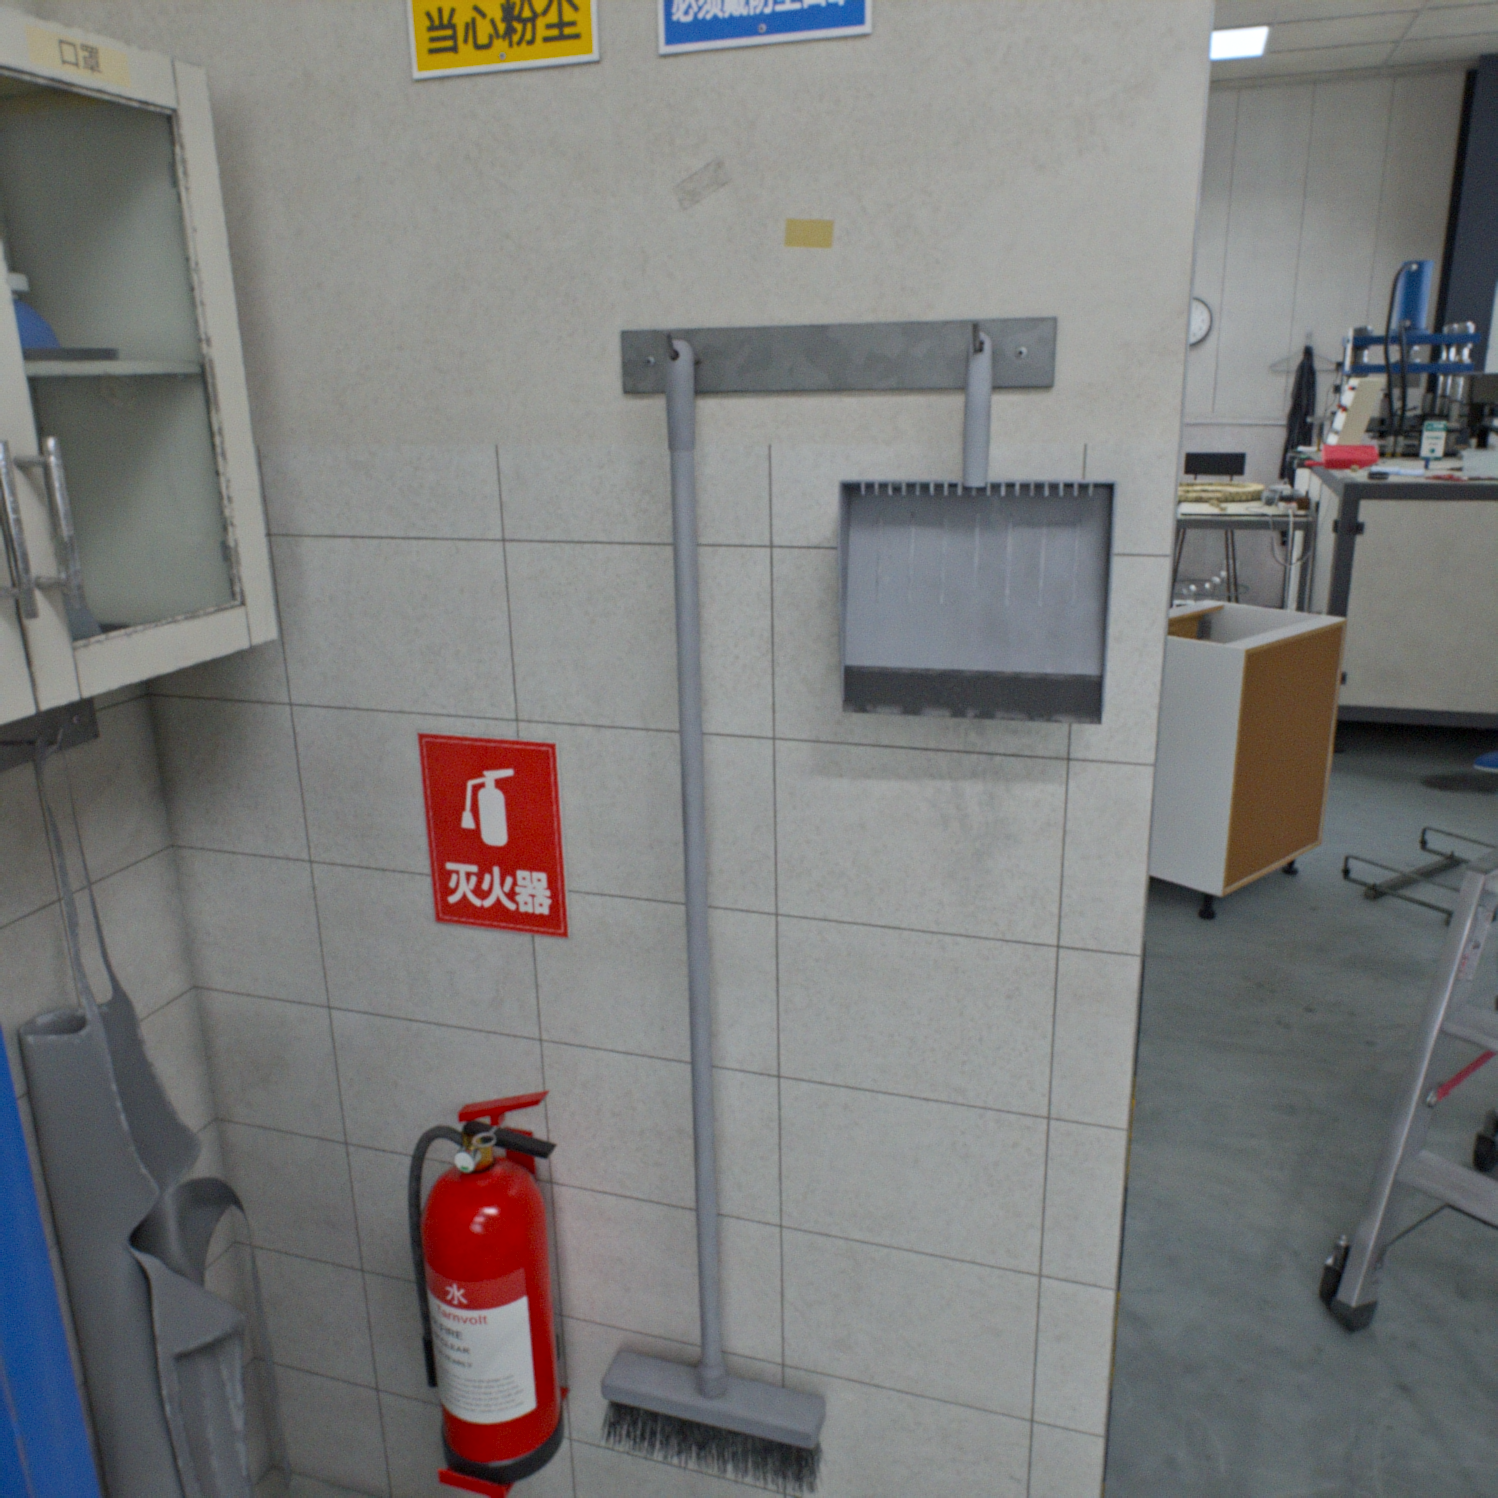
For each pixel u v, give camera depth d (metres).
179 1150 1.547
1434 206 6.955
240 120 1.329
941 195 1.140
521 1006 1.539
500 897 1.499
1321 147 7.040
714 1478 1.656
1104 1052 1.322
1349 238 7.119
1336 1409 1.993
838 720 1.310
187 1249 1.604
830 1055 1.425
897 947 1.362
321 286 1.354
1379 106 6.906
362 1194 1.709
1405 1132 2.095
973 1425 1.506
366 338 1.355
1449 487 4.868
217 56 1.317
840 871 1.358
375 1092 1.651
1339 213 7.101
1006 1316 1.449
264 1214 1.779
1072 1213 1.386
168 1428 1.540
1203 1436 1.948
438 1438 1.797
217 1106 1.748
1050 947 1.308
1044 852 1.282
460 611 1.412
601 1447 1.704
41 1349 0.679
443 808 1.489
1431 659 5.049
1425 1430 1.950
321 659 1.488
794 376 1.219
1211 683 3.537
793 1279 1.527
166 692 1.573
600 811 1.428
